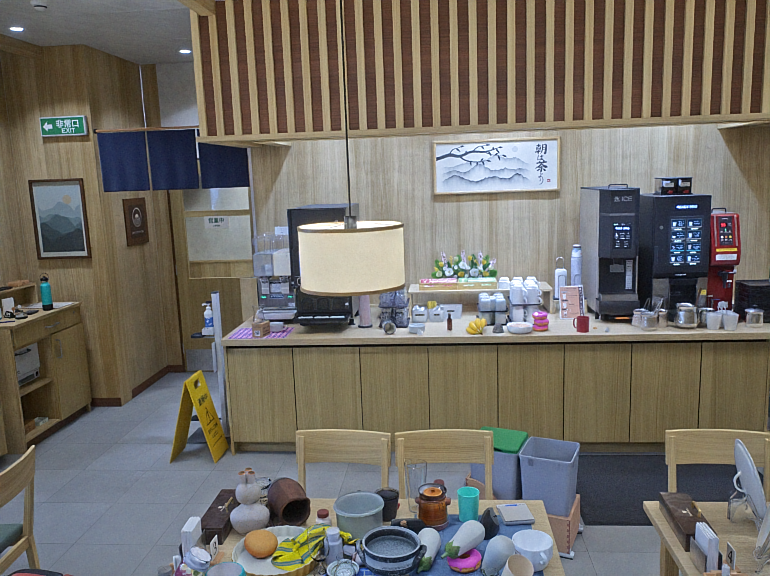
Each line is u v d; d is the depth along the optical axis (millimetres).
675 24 3923
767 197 4989
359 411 4493
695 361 4240
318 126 4204
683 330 4262
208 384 6273
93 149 5371
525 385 4363
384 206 5248
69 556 3437
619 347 4266
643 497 3825
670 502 2210
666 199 4382
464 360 4369
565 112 4035
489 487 2812
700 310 4420
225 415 4933
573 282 4885
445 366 4387
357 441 2878
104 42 5202
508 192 5123
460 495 2230
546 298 5042
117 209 5736
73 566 3345
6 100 5363
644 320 4272
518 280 4739
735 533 2122
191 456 4637
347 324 4785
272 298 4896
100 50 5503
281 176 5277
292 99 4162
